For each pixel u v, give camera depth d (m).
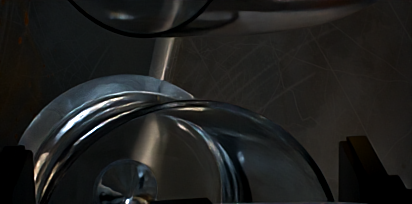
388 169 0.479
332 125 0.489
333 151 0.493
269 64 0.499
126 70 0.549
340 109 0.485
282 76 0.497
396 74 0.464
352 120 0.483
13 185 0.267
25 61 0.589
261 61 0.501
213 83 0.521
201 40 0.518
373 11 0.462
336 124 0.488
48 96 0.586
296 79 0.493
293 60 0.491
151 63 0.493
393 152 0.476
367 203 0.263
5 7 0.585
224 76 0.516
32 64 0.586
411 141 0.469
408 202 0.254
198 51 0.521
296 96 0.496
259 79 0.505
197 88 0.527
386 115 0.472
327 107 0.488
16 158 0.284
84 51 0.562
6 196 0.262
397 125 0.471
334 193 0.499
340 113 0.485
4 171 0.273
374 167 0.269
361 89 0.476
